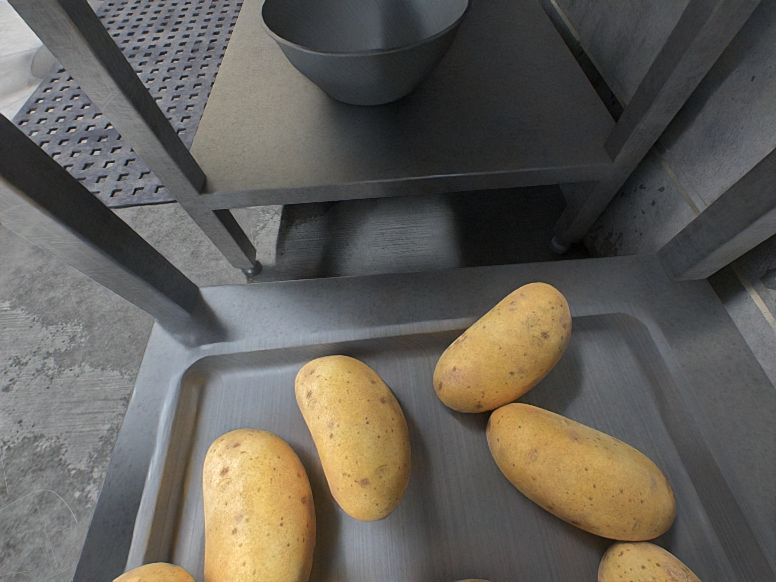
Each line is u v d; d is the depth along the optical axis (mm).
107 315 563
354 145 448
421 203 659
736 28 288
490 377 188
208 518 164
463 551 188
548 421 179
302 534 164
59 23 256
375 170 423
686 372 284
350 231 631
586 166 414
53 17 252
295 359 242
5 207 192
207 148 458
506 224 624
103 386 502
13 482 443
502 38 572
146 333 543
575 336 246
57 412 486
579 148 427
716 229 278
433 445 215
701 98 356
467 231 620
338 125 471
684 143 380
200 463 215
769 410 267
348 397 184
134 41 1030
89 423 476
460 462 210
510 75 515
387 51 373
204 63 947
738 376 281
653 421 216
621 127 393
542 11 614
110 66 290
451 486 204
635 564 154
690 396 204
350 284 341
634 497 154
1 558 403
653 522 155
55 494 434
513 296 199
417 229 627
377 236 623
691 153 372
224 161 443
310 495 184
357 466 169
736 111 322
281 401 233
